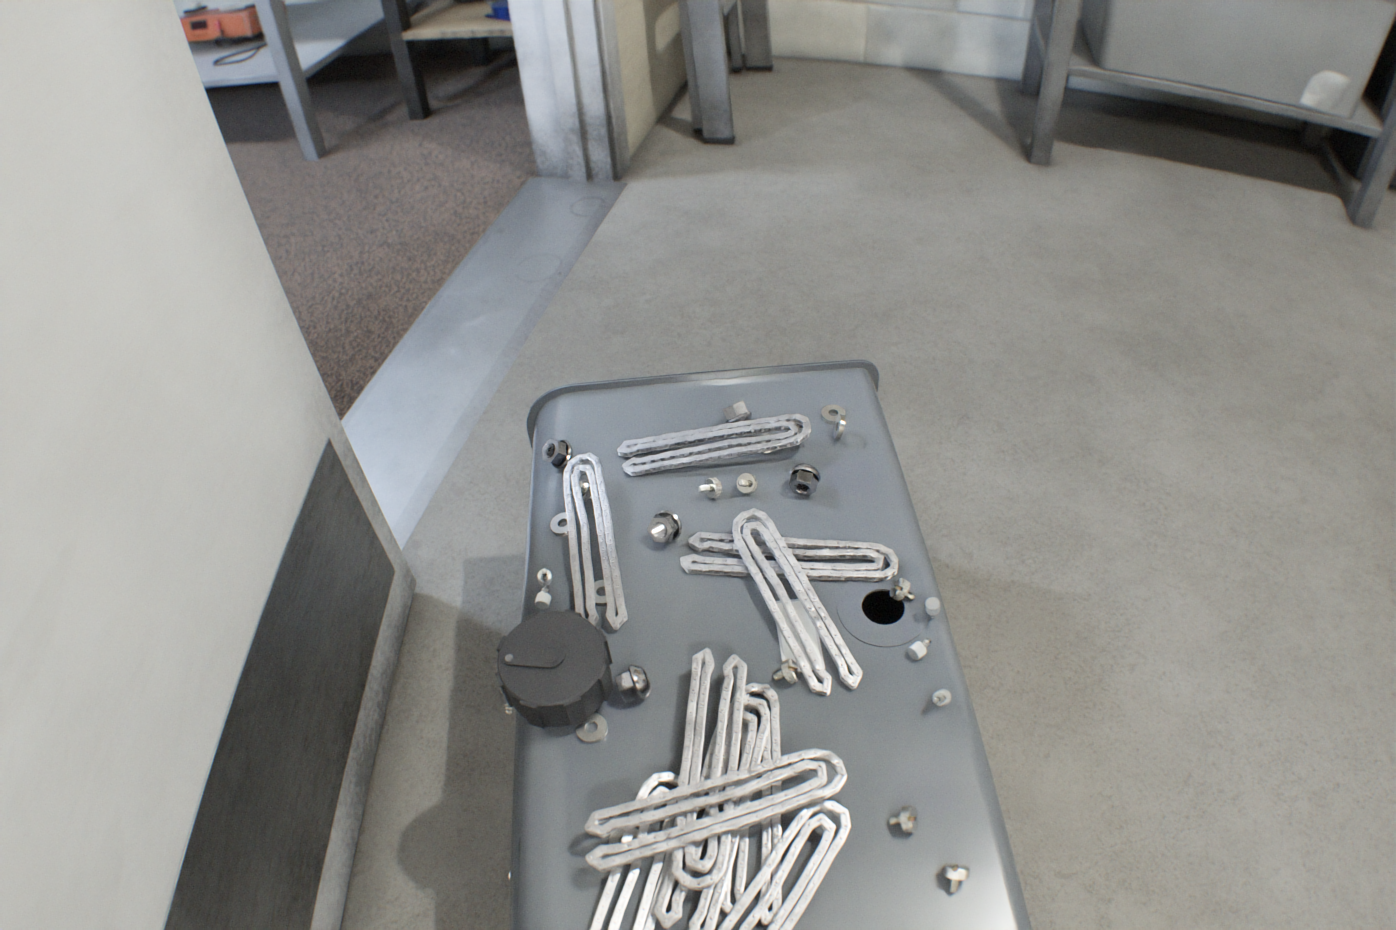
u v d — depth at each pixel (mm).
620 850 467
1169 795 741
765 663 580
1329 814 704
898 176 1544
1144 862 700
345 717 739
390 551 871
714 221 1453
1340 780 726
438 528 1016
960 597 913
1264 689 805
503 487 1056
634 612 613
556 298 1321
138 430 465
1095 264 1333
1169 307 1251
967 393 1131
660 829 504
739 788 489
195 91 504
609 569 622
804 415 740
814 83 1865
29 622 367
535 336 1258
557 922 467
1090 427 1078
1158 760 766
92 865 392
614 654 590
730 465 705
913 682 563
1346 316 1232
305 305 1360
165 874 457
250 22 1790
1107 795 748
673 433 715
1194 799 735
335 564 738
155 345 481
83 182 404
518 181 1596
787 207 1476
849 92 1824
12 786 342
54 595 388
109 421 438
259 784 581
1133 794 746
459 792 789
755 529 641
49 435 387
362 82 2075
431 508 1038
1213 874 683
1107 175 1546
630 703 564
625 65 1515
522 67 1427
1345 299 1265
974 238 1391
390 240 1480
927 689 559
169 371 497
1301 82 1313
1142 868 697
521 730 571
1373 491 976
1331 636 838
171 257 494
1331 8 1191
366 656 795
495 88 1947
